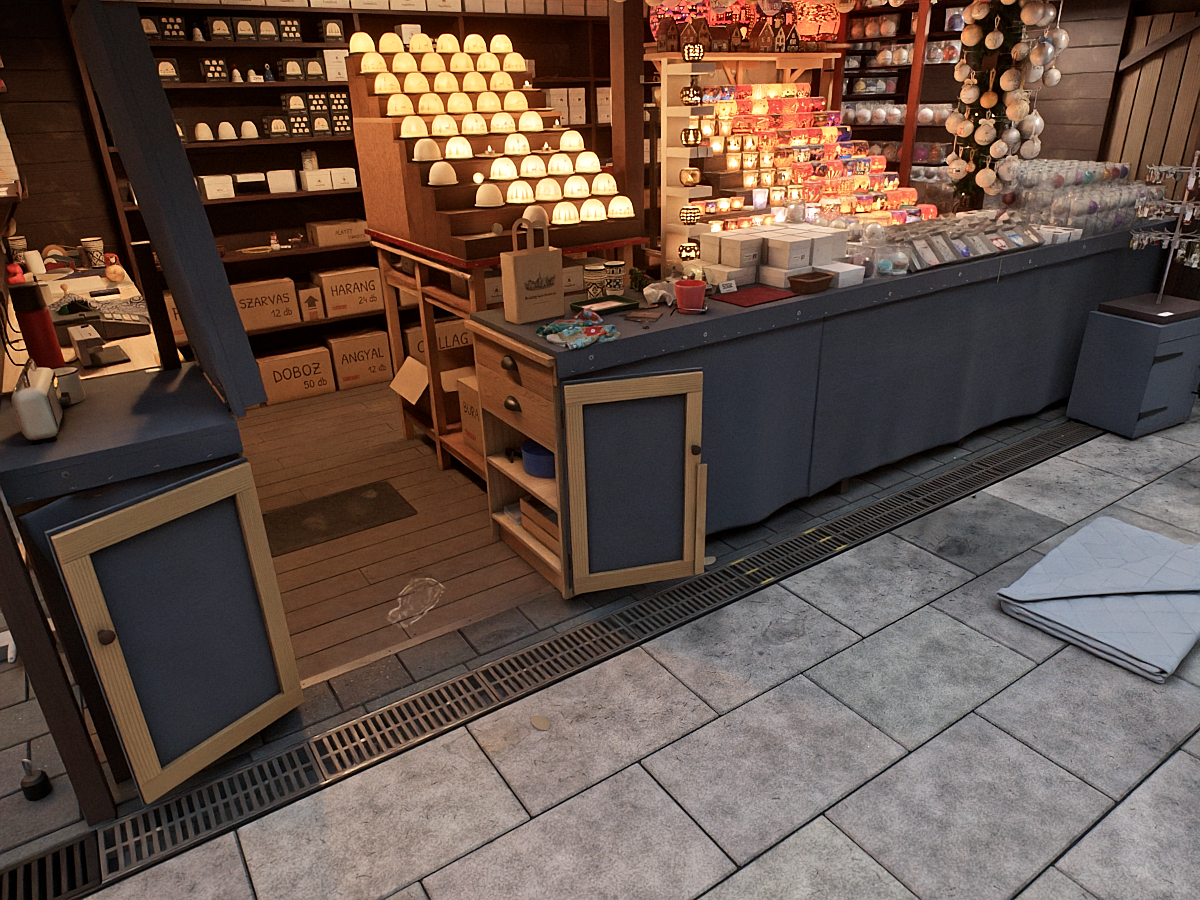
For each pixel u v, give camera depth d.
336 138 4.315
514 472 2.847
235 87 4.044
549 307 2.666
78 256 3.875
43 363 2.158
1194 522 3.108
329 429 4.248
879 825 1.869
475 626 2.619
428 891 1.748
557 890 1.738
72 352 2.455
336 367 4.755
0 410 1.990
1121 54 4.378
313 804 1.970
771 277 3.033
